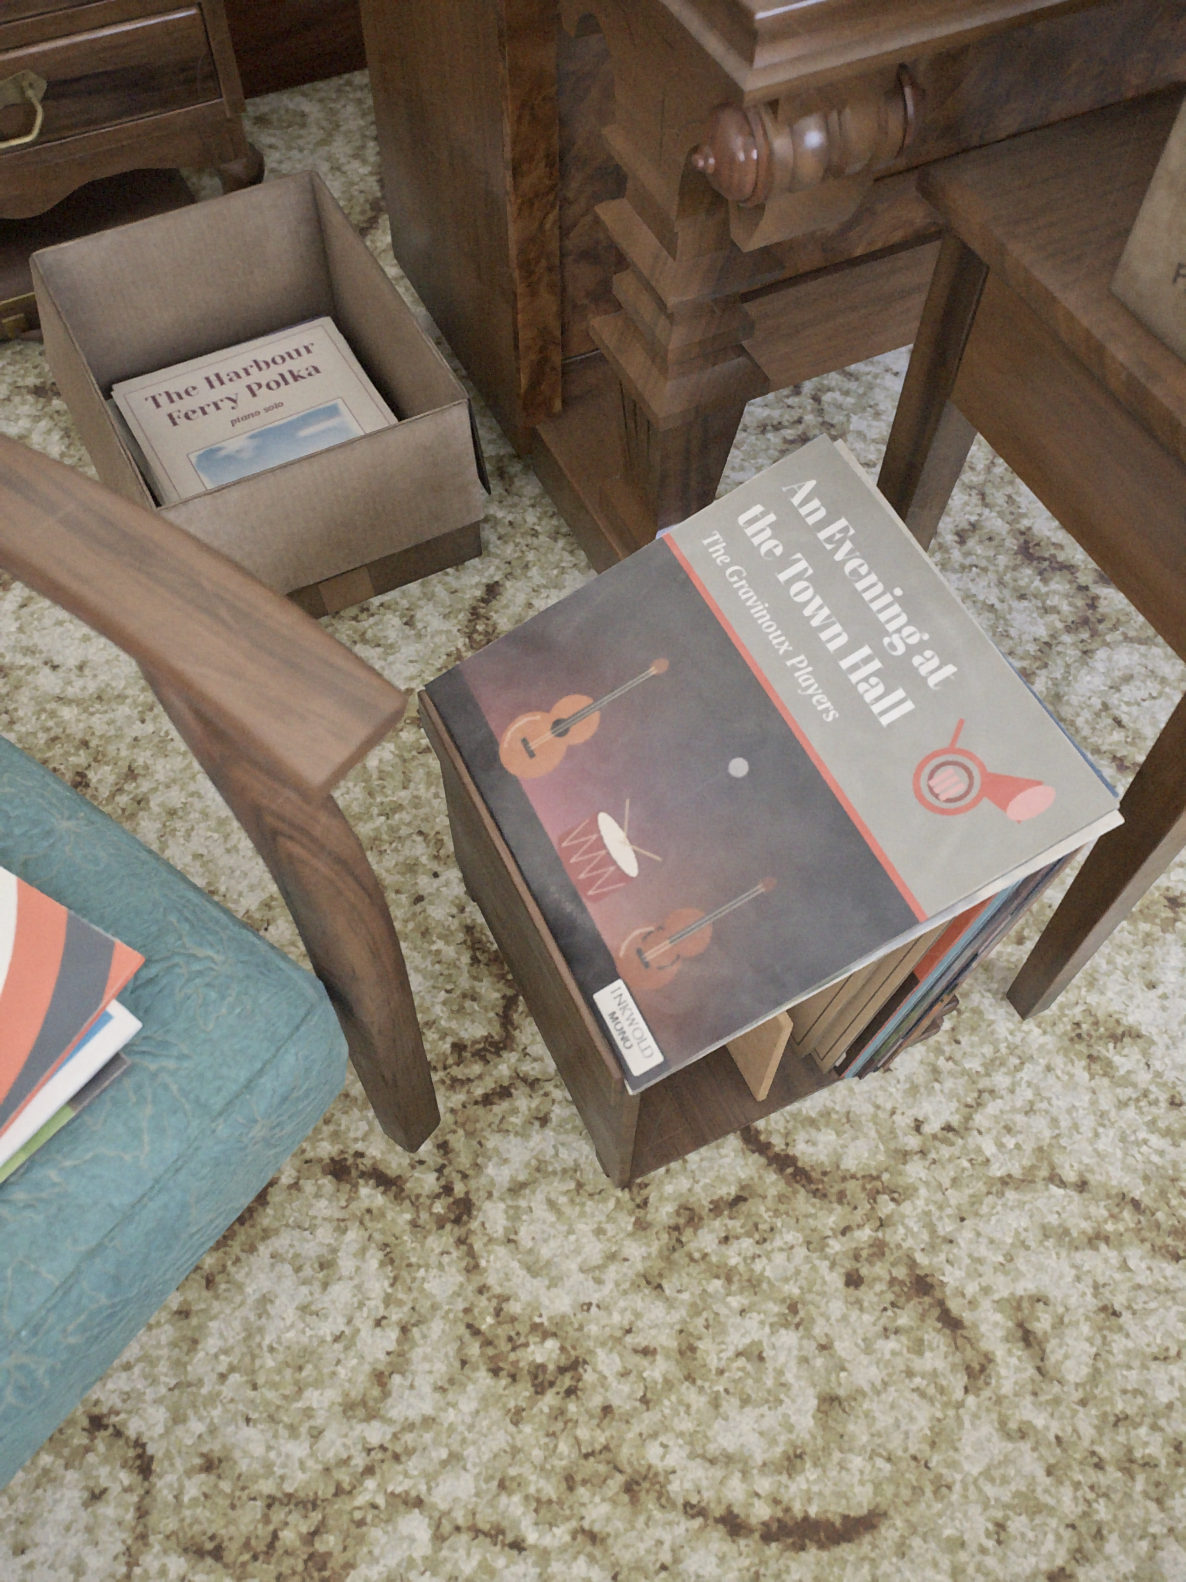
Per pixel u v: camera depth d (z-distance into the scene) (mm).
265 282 1385
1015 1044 1066
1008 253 722
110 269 1292
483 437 1407
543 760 859
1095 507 763
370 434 1129
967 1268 978
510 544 1332
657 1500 899
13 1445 656
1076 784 750
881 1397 932
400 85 1196
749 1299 965
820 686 819
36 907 698
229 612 517
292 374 1375
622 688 861
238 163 1401
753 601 855
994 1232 991
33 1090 651
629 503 1146
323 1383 934
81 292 1296
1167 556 725
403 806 1175
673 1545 885
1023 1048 1065
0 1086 652
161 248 1300
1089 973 1098
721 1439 918
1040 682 1250
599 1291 967
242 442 1324
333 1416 923
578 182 1074
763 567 862
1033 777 759
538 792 852
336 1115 1032
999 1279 974
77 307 1306
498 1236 987
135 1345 946
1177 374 671
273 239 1351
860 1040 965
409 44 1130
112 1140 673
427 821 1167
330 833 638
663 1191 1004
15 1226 649
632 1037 775
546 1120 1032
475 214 1138
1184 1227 994
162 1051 697
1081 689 1246
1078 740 1217
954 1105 1040
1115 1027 1074
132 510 544
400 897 1129
